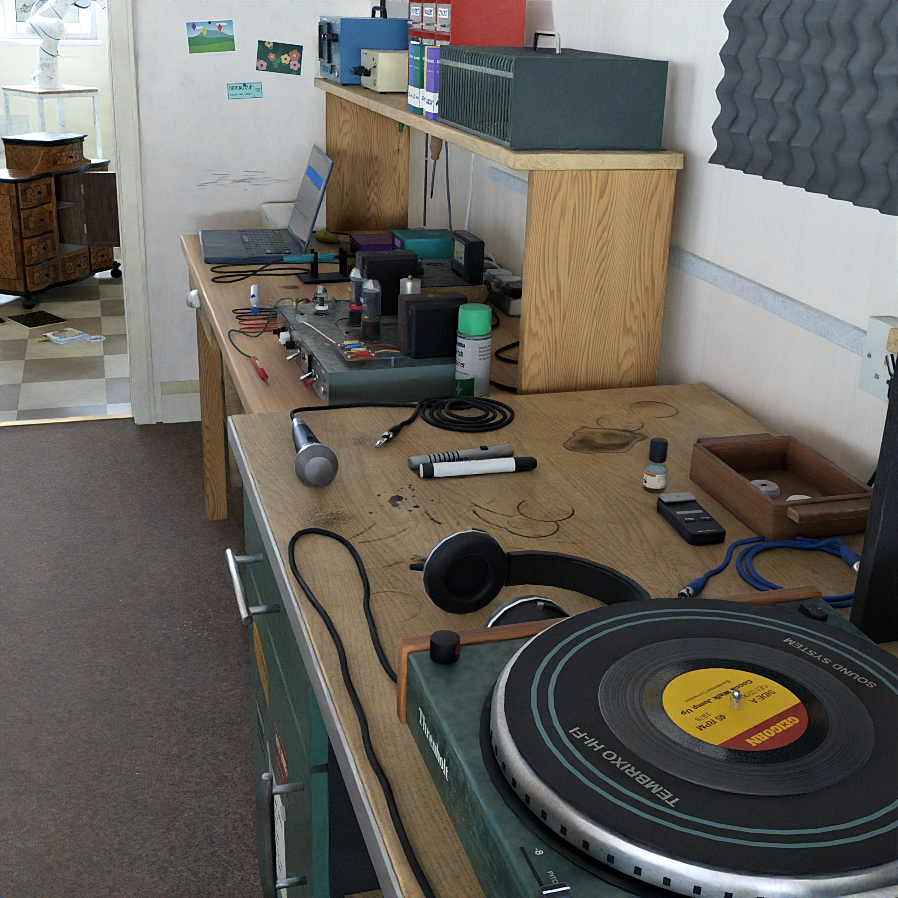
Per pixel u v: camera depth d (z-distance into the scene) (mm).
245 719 2303
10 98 6934
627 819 630
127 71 3432
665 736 700
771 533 1201
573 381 1714
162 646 2548
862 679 769
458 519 1240
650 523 1246
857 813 639
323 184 2628
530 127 1608
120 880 1867
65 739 2217
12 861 1896
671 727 709
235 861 1921
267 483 1313
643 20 1848
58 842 1945
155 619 2657
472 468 1347
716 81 1649
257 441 1434
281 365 1926
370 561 1141
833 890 592
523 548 1179
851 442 1412
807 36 1413
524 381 1690
